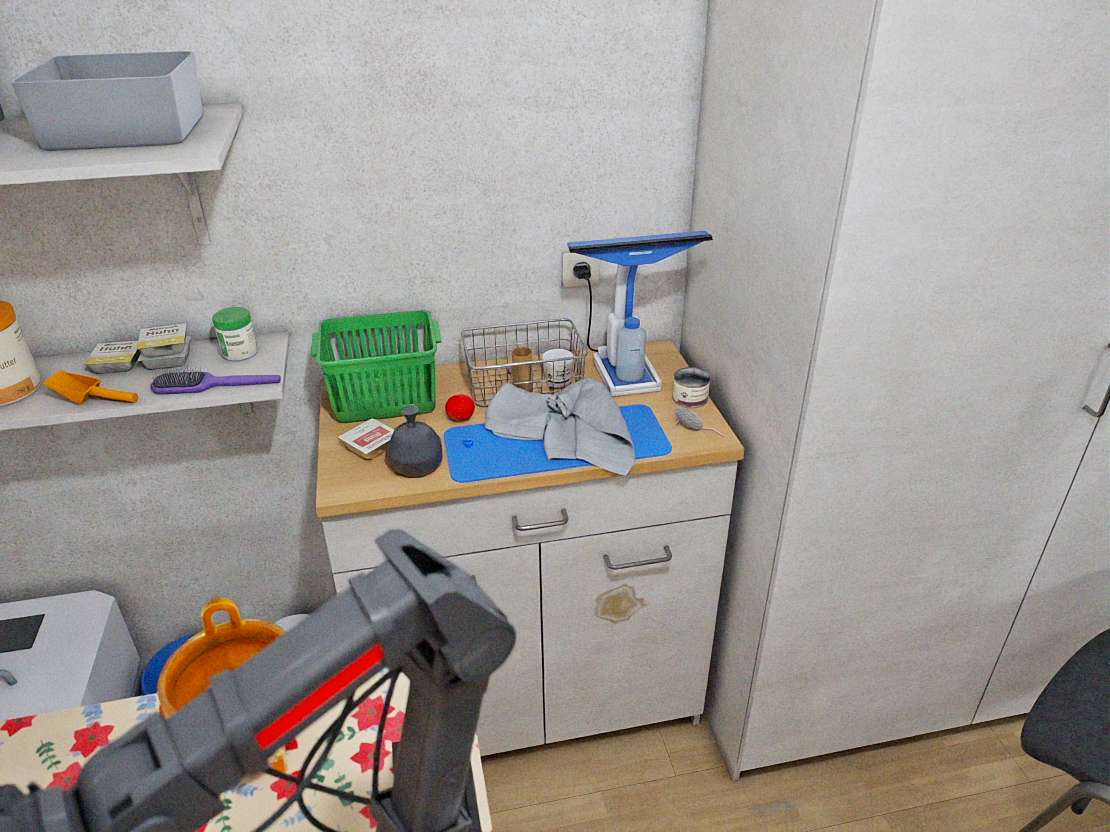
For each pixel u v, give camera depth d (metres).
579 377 1.786
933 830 1.880
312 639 0.597
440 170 1.641
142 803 0.529
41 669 1.772
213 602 0.990
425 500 1.507
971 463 1.537
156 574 2.022
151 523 1.941
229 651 1.038
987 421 1.487
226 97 1.492
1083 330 1.418
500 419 1.643
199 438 1.848
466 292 1.793
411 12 1.481
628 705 1.983
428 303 1.788
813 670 1.782
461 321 1.827
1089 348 1.443
